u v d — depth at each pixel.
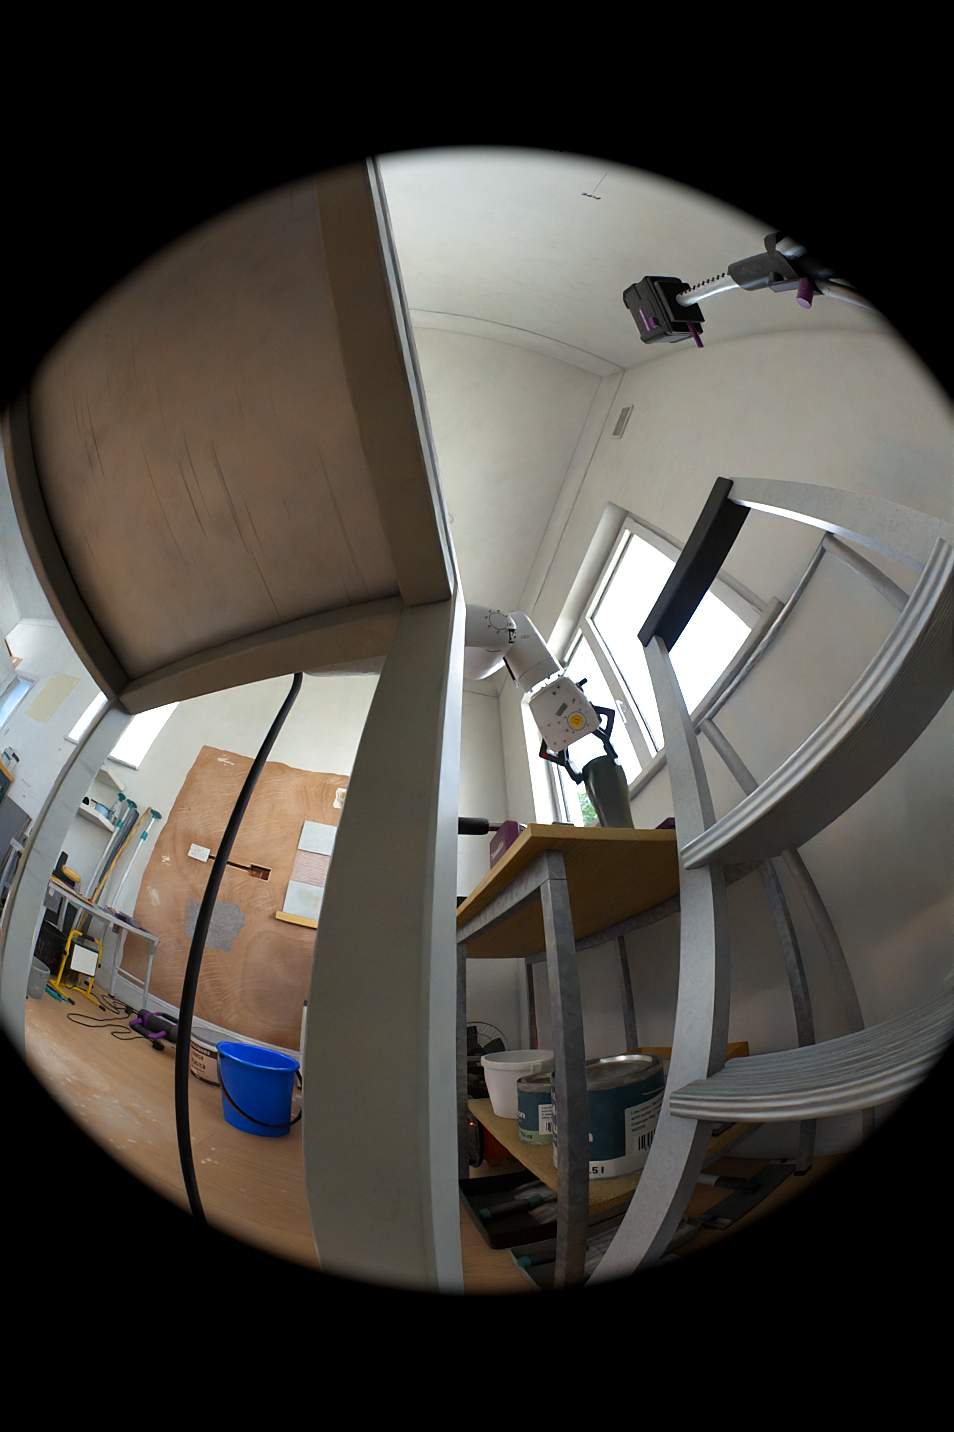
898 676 0.102
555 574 2.163
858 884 0.282
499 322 1.044
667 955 0.695
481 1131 0.387
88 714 1.649
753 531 0.616
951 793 0.134
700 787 0.353
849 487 0.294
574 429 1.639
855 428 0.205
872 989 0.153
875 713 0.127
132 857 1.166
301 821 1.856
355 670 0.469
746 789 0.374
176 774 1.712
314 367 0.080
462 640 0.159
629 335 0.788
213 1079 0.445
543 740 0.584
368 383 0.078
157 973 0.878
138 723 1.958
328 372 0.084
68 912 0.709
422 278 0.599
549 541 2.224
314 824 1.864
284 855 1.674
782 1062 0.084
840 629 0.396
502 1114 0.353
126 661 0.178
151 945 0.895
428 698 0.101
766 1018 0.336
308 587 0.161
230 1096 0.337
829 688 0.427
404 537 0.125
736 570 0.693
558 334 1.039
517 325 1.043
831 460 0.314
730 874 0.530
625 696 1.385
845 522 0.159
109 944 0.798
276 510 0.128
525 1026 1.286
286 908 1.464
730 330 0.386
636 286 0.171
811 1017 0.221
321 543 0.145
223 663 0.164
